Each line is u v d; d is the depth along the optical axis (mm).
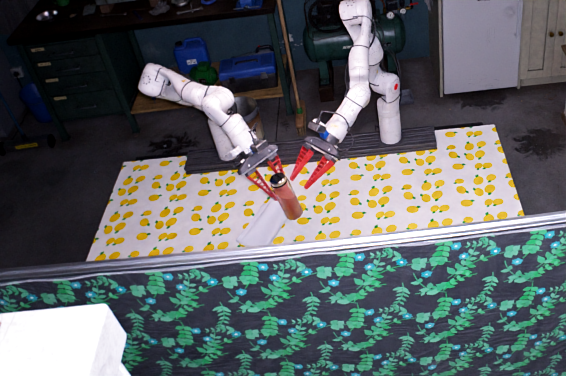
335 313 1331
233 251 1198
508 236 1243
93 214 3500
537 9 4093
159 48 4393
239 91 4165
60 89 3824
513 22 4082
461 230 1240
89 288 1166
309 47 4158
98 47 3696
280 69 4028
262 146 1801
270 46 4398
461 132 2726
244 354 1383
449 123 4163
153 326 1273
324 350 1419
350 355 1445
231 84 4107
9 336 427
